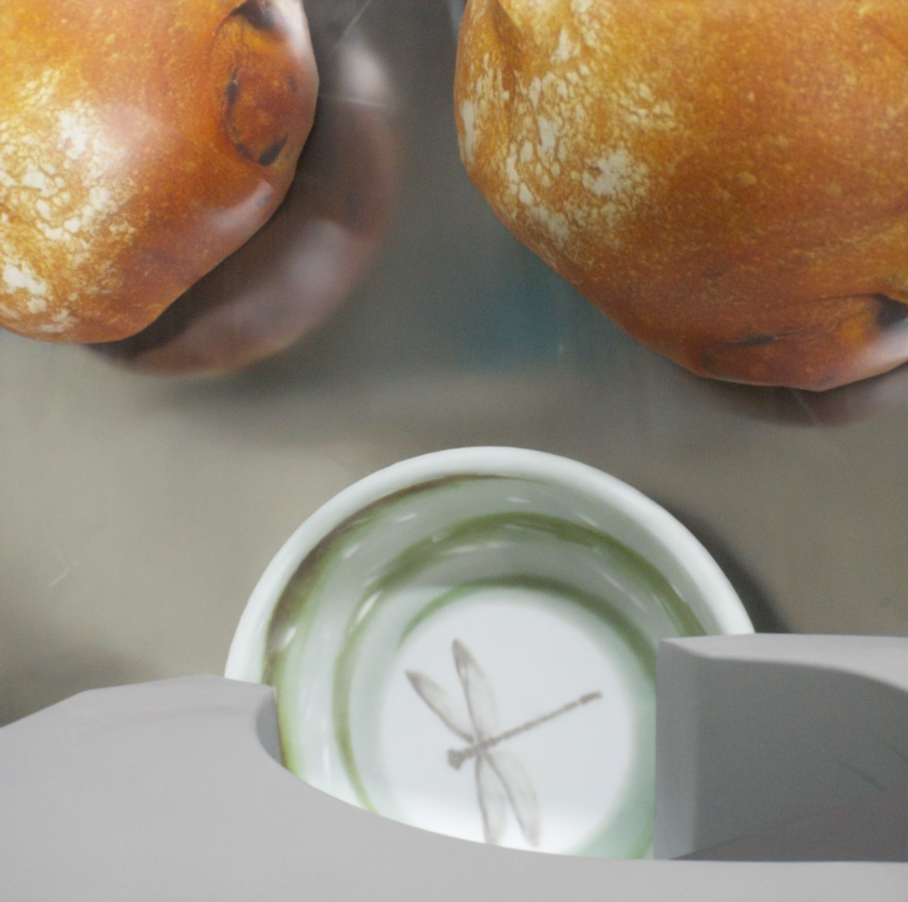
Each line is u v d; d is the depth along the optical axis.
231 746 0.069
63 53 0.195
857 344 0.155
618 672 0.175
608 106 0.143
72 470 0.246
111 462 0.241
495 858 0.051
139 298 0.226
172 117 0.201
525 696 0.181
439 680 0.188
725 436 0.184
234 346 0.232
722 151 0.137
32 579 0.246
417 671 0.190
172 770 0.064
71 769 0.064
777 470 0.180
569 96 0.147
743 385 0.185
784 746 0.090
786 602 0.175
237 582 0.220
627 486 0.167
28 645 0.242
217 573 0.223
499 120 0.164
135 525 0.235
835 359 0.156
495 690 0.184
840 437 0.176
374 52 0.233
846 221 0.137
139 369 0.243
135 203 0.204
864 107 0.131
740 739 0.096
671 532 0.162
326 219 0.229
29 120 0.195
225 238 0.225
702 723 0.102
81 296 0.217
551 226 0.160
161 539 0.231
